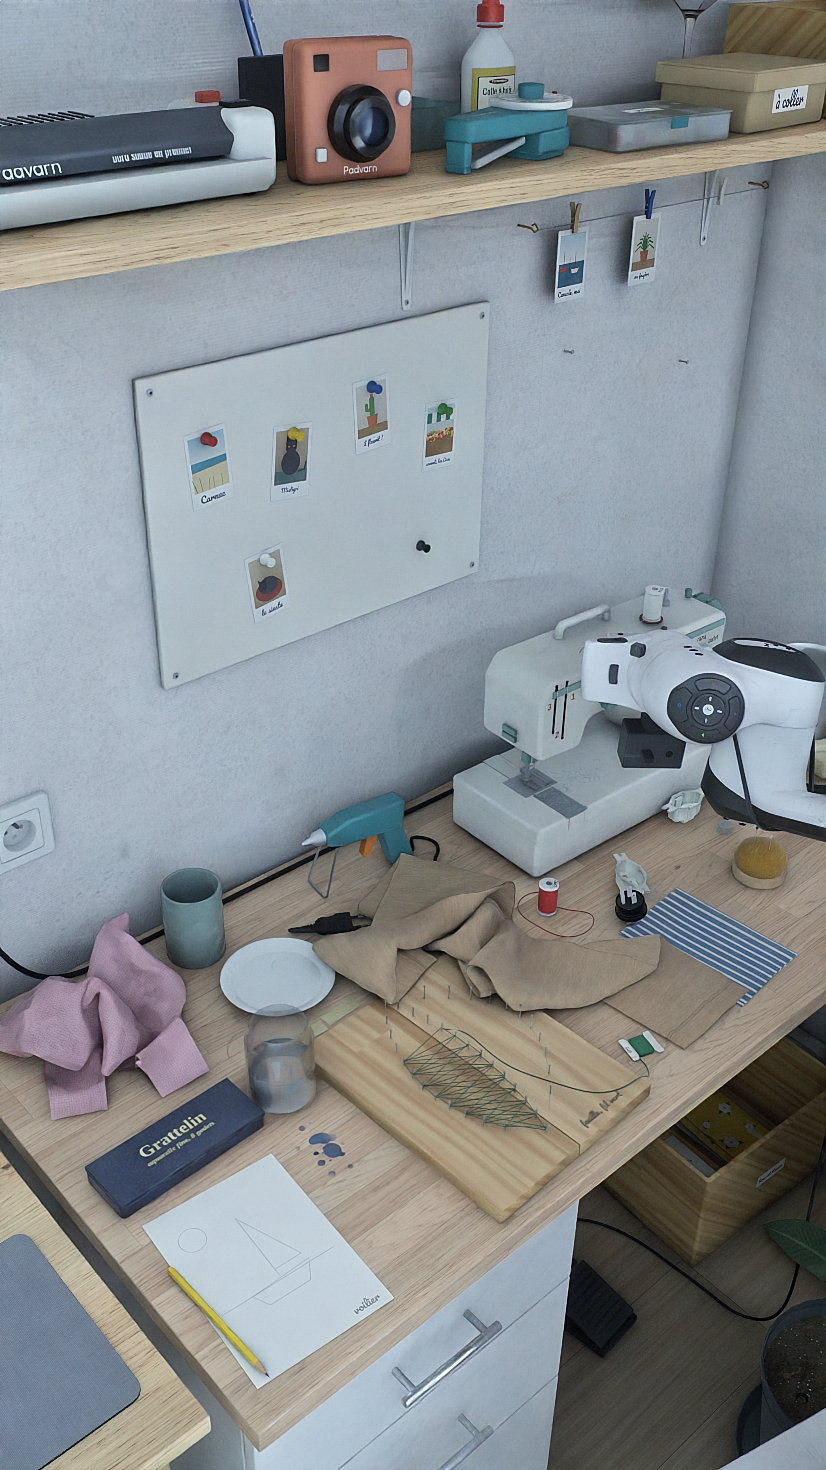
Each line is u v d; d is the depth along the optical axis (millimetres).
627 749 1453
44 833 1510
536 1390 1580
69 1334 1202
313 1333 1209
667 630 1416
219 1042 1514
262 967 1614
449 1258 1278
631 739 1446
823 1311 1865
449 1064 1466
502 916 1687
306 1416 1231
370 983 1542
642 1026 1544
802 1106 2297
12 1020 1463
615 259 1766
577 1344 2016
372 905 1693
